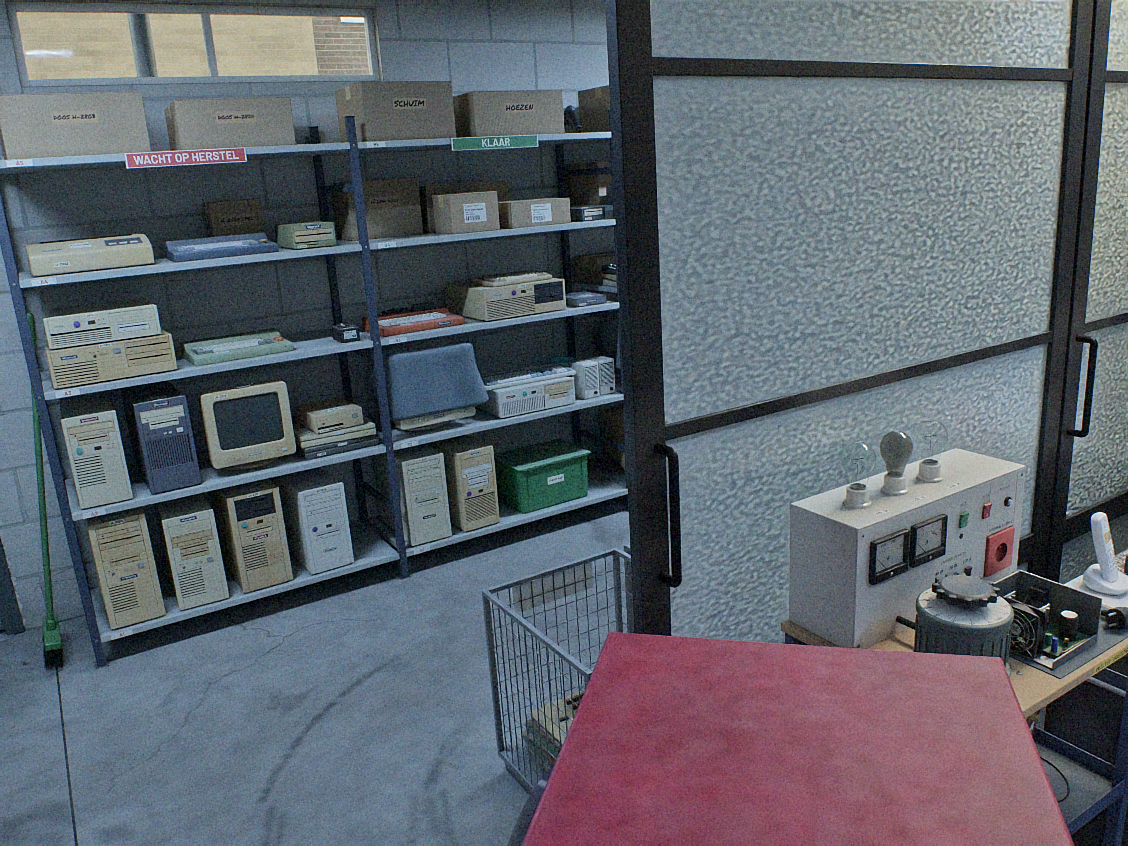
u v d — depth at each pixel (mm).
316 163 3706
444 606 3525
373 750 2643
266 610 3583
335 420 3538
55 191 3270
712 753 864
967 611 1391
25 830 2370
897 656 1009
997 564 1694
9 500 3397
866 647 1532
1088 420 2149
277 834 2312
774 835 751
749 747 869
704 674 1001
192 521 3299
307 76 3699
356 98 3366
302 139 3705
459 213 3628
